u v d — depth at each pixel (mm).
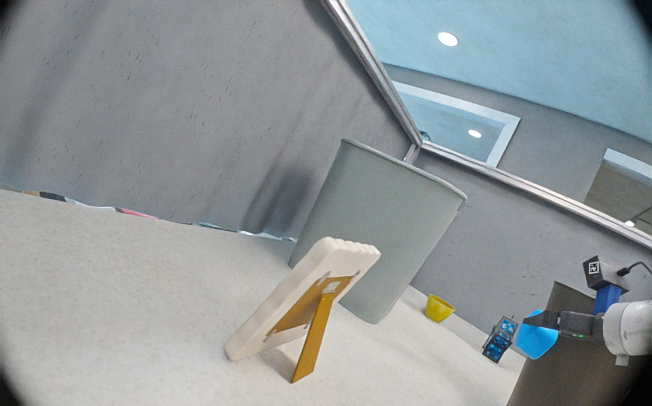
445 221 740
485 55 2165
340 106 1065
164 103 614
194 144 698
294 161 995
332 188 824
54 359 244
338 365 500
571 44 1595
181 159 691
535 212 1353
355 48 932
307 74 868
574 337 491
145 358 310
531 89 2231
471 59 2308
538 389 538
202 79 653
